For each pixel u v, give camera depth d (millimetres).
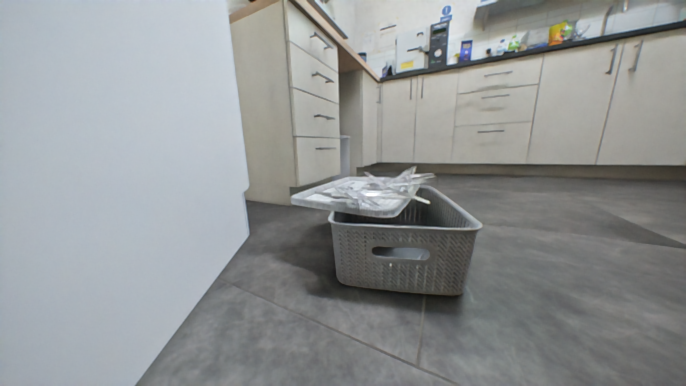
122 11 258
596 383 237
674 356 263
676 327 303
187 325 334
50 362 175
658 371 247
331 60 1112
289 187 969
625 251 507
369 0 2325
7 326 152
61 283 185
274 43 844
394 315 340
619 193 1022
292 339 304
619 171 1364
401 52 1820
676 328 301
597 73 1283
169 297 313
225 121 539
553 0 1687
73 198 197
